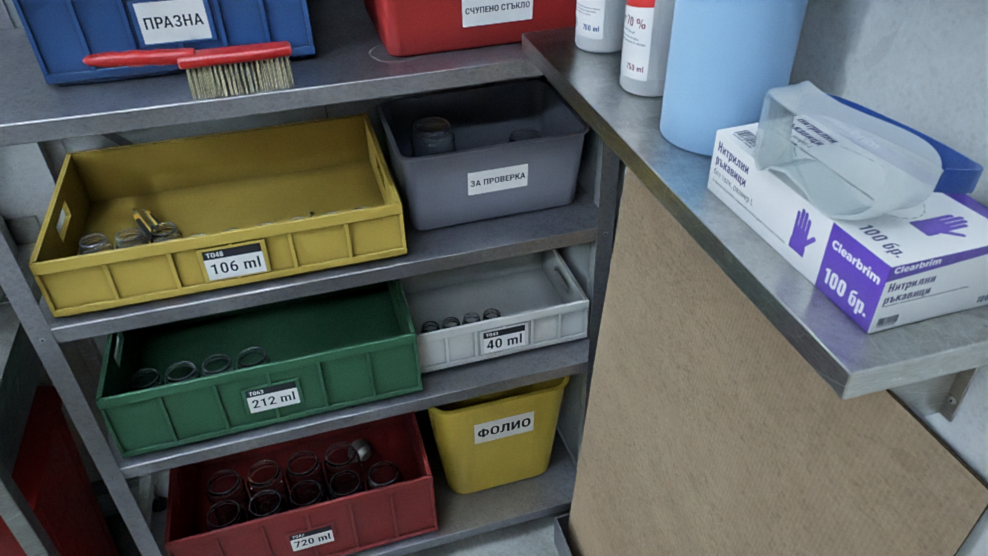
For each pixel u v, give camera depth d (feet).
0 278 3.922
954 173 1.896
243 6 3.865
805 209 2.078
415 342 5.055
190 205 5.134
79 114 3.596
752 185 2.293
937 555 2.608
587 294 5.806
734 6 2.408
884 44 2.493
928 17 2.313
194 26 3.836
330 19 4.639
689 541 4.342
